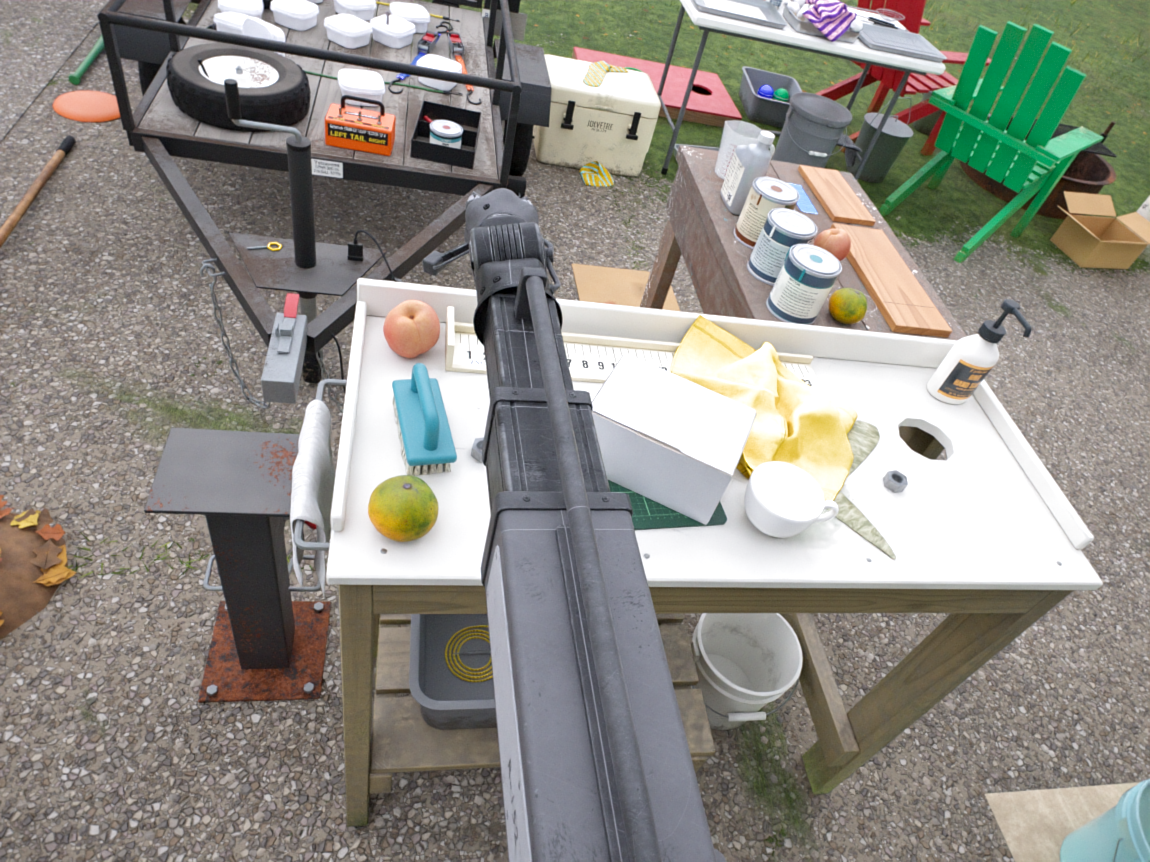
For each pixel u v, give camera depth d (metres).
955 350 1.289
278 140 2.338
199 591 1.754
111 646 1.627
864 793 1.782
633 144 3.510
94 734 1.505
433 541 0.907
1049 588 1.104
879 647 2.079
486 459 0.629
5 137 2.758
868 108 5.021
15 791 1.411
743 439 0.997
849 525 1.078
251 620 1.514
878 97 4.944
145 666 1.615
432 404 0.936
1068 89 3.249
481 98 2.861
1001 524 1.156
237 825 1.454
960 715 1.986
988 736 1.964
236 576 1.401
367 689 1.087
